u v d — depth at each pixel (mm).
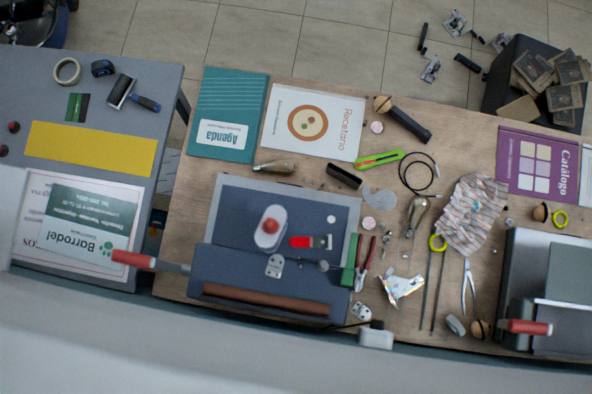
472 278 1549
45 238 1558
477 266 1555
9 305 689
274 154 1612
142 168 1600
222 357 679
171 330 862
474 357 1406
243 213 1378
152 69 1659
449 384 769
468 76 2616
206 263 1356
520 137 1621
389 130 1627
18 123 1622
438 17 2673
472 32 2637
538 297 1350
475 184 1565
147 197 1587
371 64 2622
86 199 1579
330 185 1596
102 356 495
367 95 1646
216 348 755
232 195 1386
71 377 491
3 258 1036
